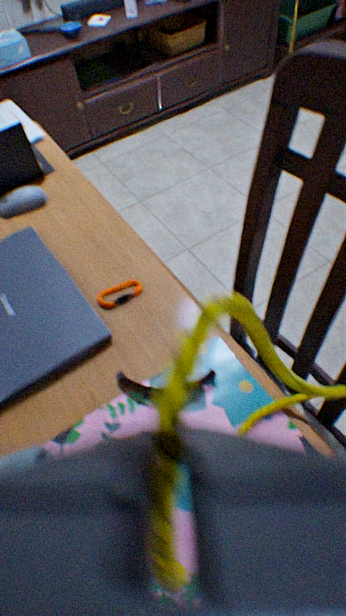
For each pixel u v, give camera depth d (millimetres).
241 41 2346
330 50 483
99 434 539
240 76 2515
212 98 2545
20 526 56
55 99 1987
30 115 1972
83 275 716
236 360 586
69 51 1881
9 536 55
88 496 59
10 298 672
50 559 52
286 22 2509
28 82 1870
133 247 746
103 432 541
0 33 1945
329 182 559
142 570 85
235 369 578
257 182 644
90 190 861
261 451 71
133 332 633
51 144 986
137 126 2429
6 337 625
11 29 1972
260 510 57
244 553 52
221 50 2316
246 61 2457
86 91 2101
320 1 2638
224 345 603
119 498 59
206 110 2465
